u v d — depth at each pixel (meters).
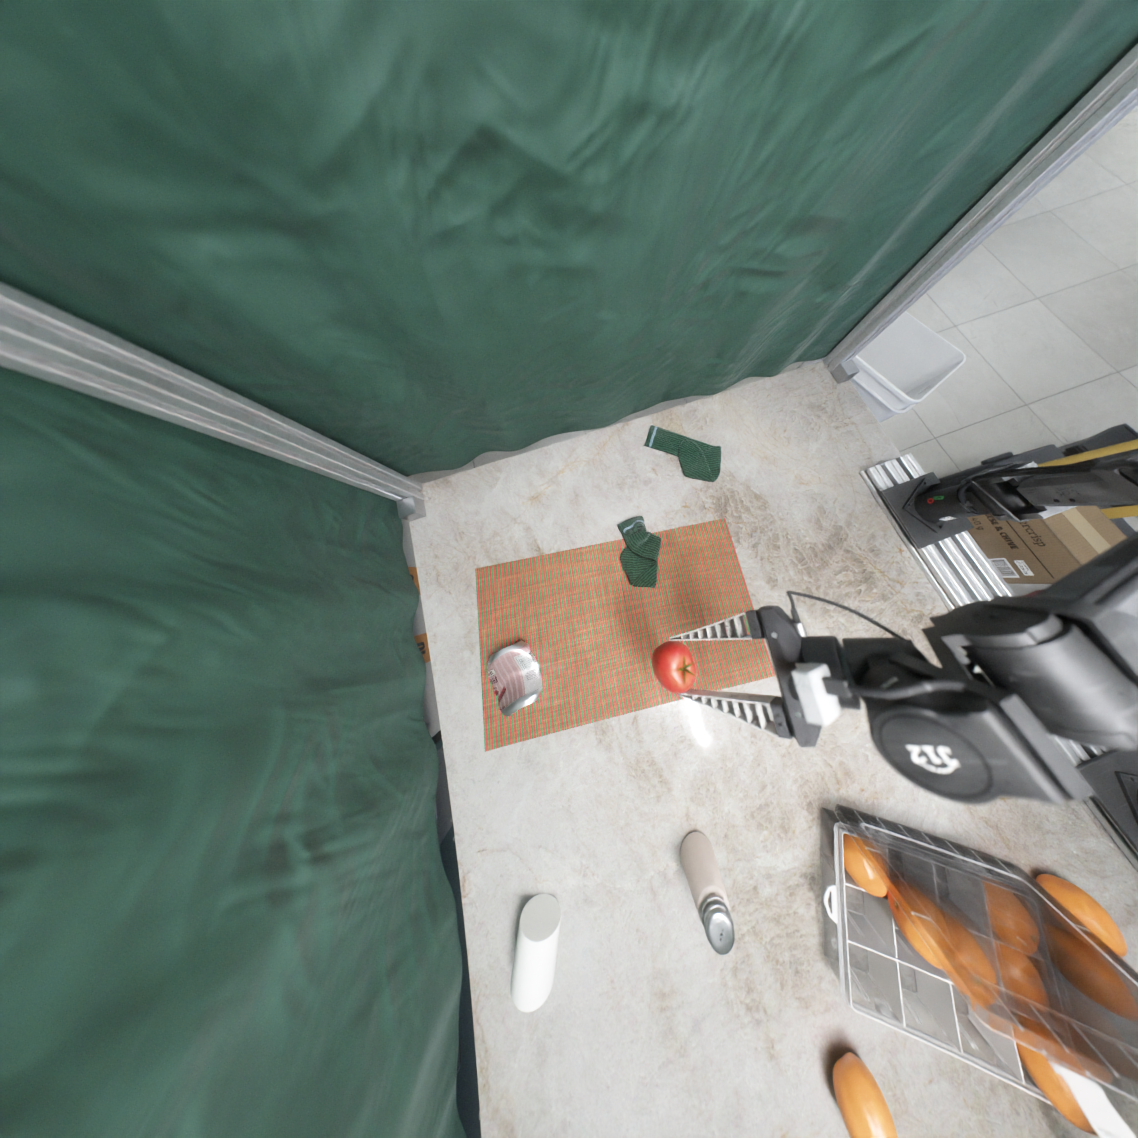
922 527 0.629
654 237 0.355
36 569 0.232
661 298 0.441
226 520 0.344
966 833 0.513
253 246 0.261
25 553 0.232
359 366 0.380
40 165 0.202
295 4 0.181
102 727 0.237
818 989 0.456
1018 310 2.058
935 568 0.611
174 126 0.207
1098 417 1.822
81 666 0.231
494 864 0.480
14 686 0.211
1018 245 2.237
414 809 0.451
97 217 0.222
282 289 0.290
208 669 0.292
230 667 0.307
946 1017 0.429
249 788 0.291
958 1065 0.446
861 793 0.522
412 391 0.452
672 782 0.516
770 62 0.267
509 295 0.363
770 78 0.275
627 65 0.230
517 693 0.521
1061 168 0.427
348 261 0.283
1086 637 0.205
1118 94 0.373
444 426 0.548
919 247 0.536
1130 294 2.109
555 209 0.294
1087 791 0.172
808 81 0.285
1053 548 0.904
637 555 0.619
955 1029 0.420
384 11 0.191
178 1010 0.235
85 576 0.247
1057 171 0.429
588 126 0.249
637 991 0.448
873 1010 0.422
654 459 0.695
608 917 0.467
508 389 0.506
